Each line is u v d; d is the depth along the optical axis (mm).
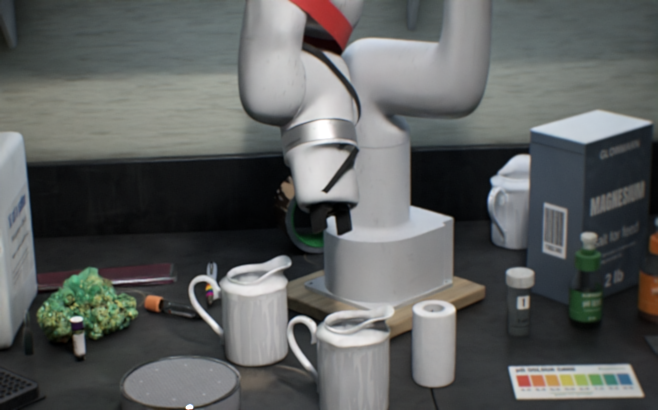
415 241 1522
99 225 1863
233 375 1331
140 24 1797
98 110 1834
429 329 1345
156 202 1853
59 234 1867
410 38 1801
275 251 1773
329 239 1545
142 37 1803
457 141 1845
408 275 1528
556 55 1807
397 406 1329
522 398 1328
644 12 1787
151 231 1866
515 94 1824
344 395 1289
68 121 1839
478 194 1847
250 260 1744
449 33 1407
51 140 1847
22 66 1815
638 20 1791
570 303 1484
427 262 1544
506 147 1826
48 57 1812
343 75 1366
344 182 1344
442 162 1833
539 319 1518
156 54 1810
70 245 1831
